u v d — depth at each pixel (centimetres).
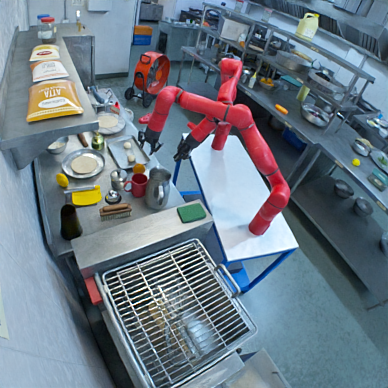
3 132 51.9
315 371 147.1
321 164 269.4
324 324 176.1
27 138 53.8
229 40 281.4
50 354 38.5
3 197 45.5
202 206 96.0
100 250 73.5
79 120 61.4
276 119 329.7
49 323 48.5
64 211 85.2
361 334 173.2
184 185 252.9
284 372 144.7
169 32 439.7
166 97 90.0
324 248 235.4
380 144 419.3
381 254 217.4
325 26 411.9
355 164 187.9
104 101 150.7
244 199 142.9
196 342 97.7
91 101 159.4
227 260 113.0
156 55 314.3
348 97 200.9
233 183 150.4
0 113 51.4
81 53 162.2
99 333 140.6
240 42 268.0
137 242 78.7
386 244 229.9
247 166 165.9
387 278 196.3
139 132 110.5
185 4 702.8
